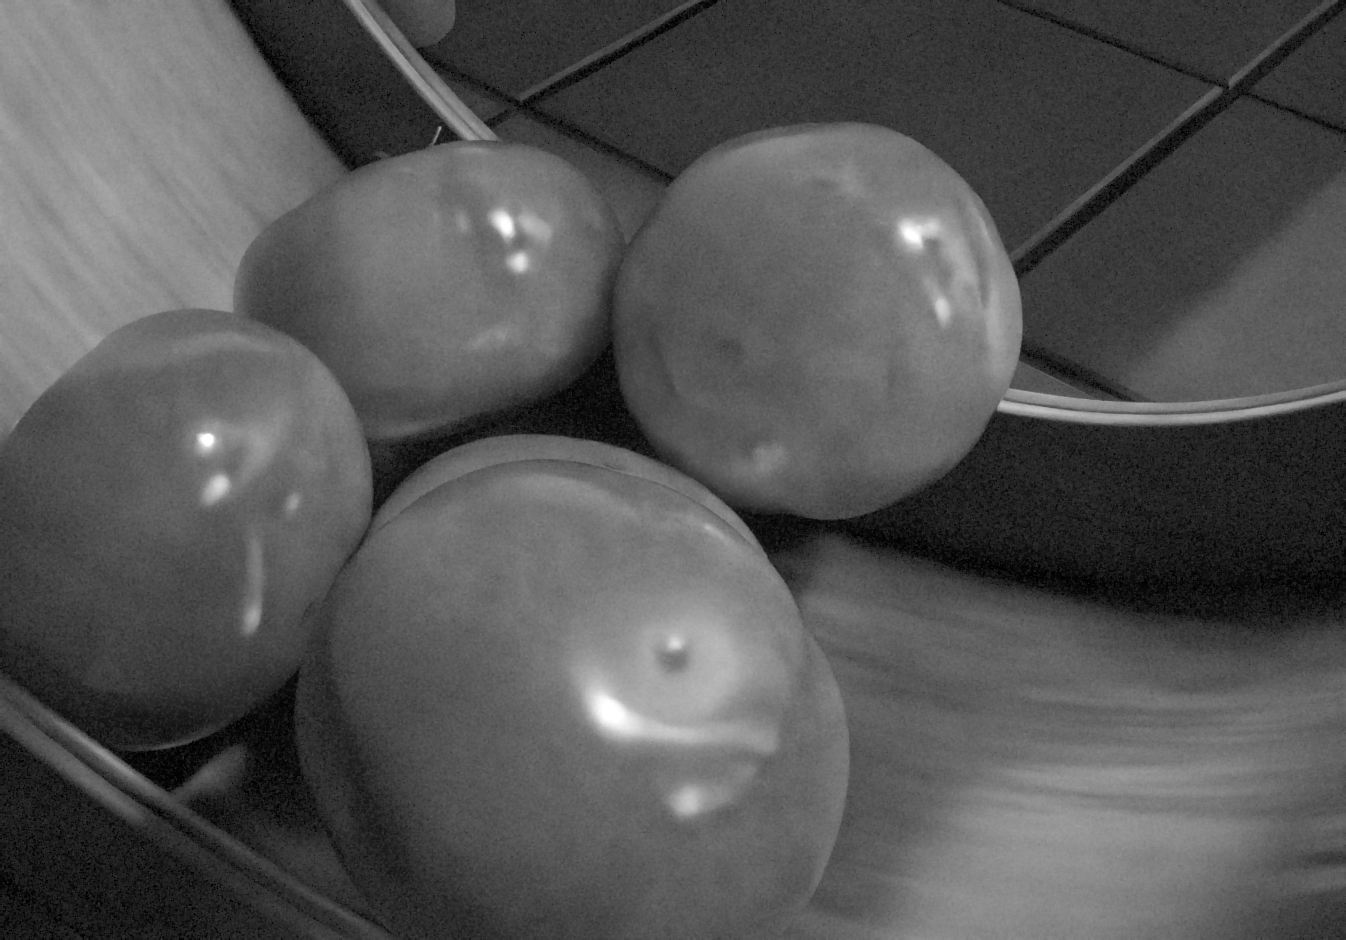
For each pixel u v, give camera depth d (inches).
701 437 14.66
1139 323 22.65
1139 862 12.66
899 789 14.53
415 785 9.94
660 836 9.97
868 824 14.29
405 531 10.77
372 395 15.01
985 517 16.44
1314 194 24.96
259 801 14.82
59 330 16.24
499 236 14.62
